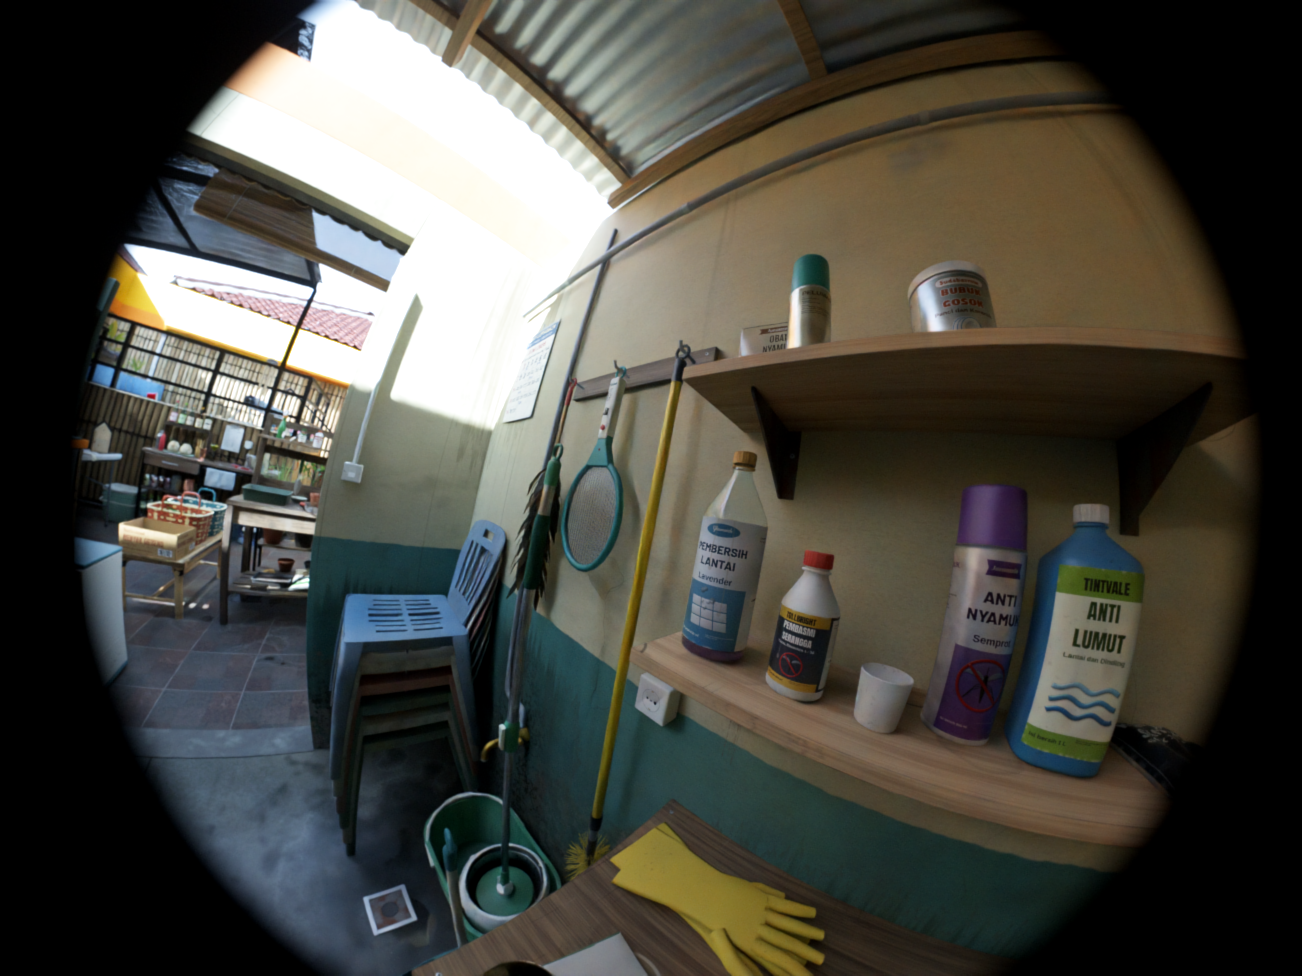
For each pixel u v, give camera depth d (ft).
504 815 1.585
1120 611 0.368
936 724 0.645
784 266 1.711
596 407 2.672
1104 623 0.391
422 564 3.750
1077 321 0.716
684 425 1.974
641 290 2.649
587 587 2.265
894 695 0.661
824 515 1.331
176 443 4.426
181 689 1.579
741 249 1.970
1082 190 0.606
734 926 0.663
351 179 2.222
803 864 0.948
